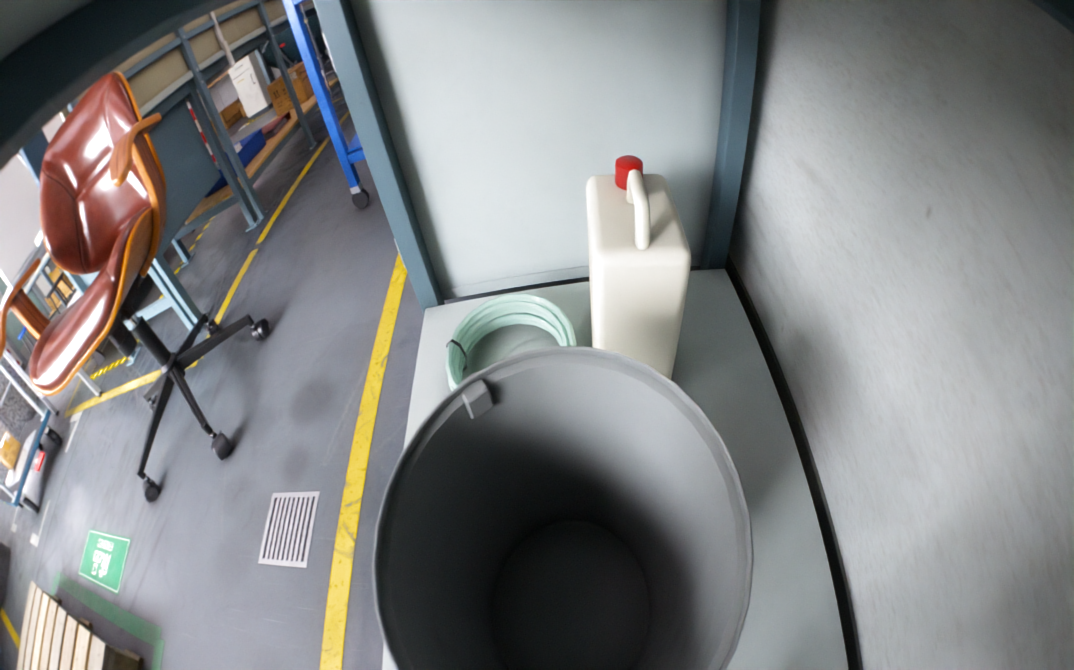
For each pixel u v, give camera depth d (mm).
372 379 933
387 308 1061
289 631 645
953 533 219
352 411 896
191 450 950
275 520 779
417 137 577
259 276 1365
